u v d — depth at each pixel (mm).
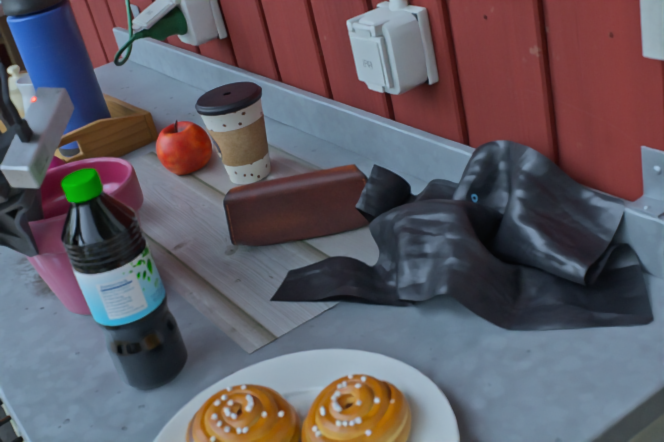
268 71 1277
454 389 689
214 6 1313
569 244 754
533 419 642
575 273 732
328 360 725
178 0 1291
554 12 755
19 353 874
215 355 798
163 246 1002
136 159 1251
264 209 913
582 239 758
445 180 931
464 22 861
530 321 735
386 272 844
